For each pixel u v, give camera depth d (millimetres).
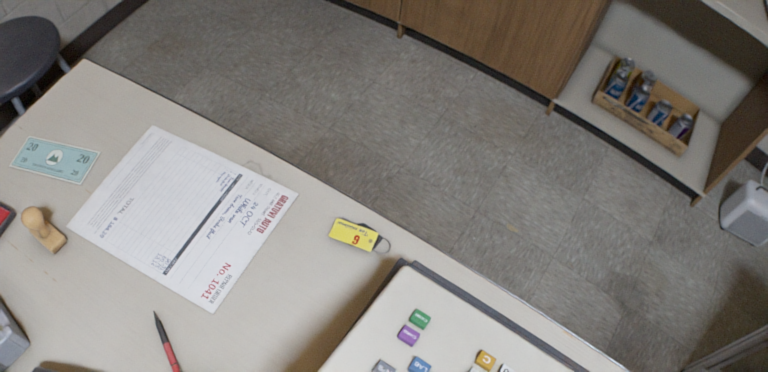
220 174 766
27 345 668
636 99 1742
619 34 1851
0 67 1201
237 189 757
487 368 516
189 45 2030
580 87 1867
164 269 714
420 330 531
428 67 1997
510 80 1945
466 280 716
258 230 735
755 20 1102
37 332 683
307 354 678
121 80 835
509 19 1647
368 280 713
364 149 1848
